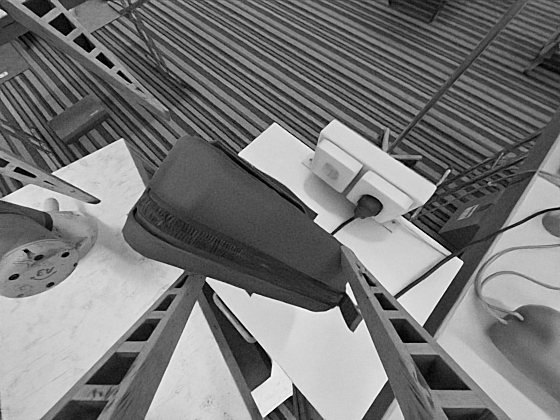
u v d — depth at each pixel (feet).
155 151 4.739
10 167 0.303
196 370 1.186
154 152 4.731
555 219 1.367
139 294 1.342
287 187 1.400
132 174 1.662
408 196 0.936
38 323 1.307
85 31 0.352
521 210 1.481
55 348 1.254
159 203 0.218
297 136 4.717
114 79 0.372
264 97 5.171
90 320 1.301
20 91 5.633
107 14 6.688
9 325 1.310
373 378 1.024
